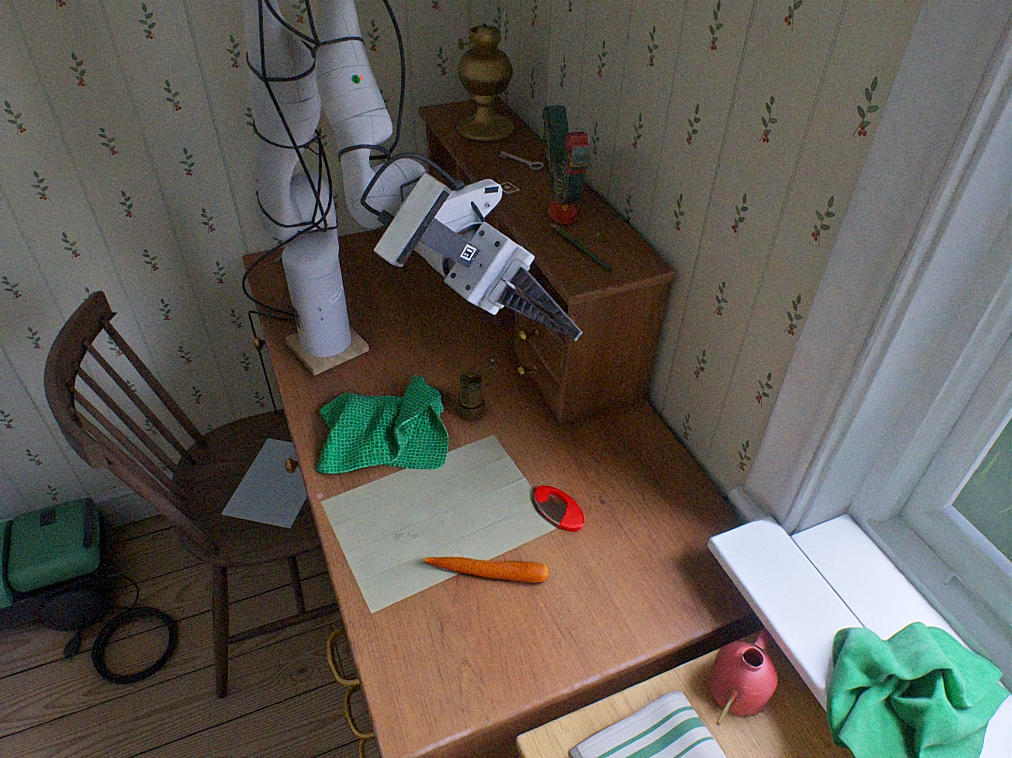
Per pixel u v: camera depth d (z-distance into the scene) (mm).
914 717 792
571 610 991
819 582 950
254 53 917
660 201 1130
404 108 1553
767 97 861
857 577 957
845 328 820
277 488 1509
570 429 1238
